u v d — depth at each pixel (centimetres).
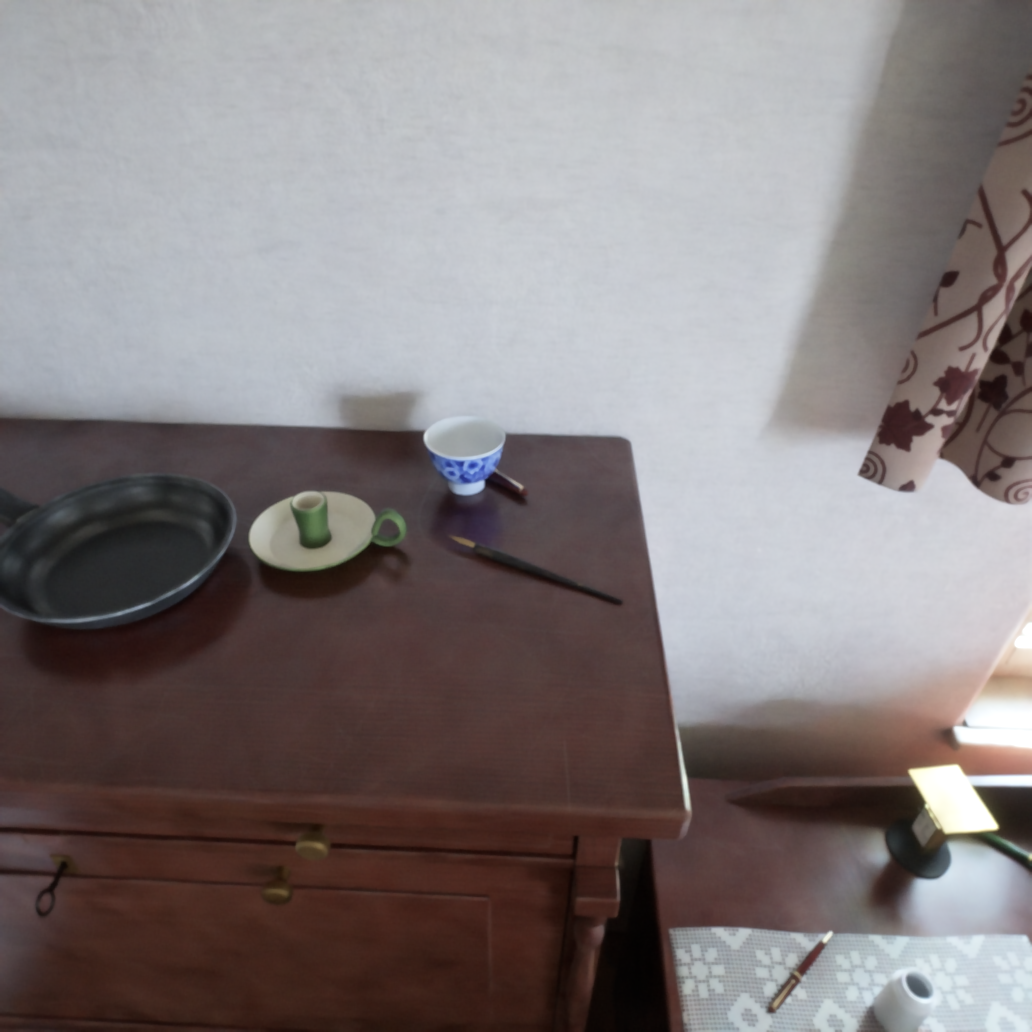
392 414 88.2
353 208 74.0
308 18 64.5
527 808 50.1
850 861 102.6
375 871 65.0
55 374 86.9
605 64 65.6
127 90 68.5
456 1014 83.0
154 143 71.2
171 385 87.1
